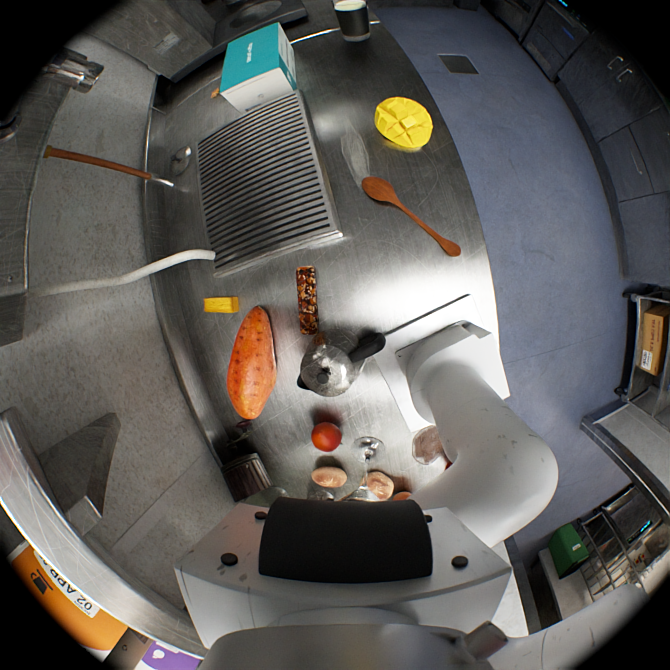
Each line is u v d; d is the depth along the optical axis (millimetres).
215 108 321
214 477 441
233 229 348
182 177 373
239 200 334
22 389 100
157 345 385
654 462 382
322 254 370
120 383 285
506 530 95
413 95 268
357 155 319
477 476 122
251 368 351
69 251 191
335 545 55
